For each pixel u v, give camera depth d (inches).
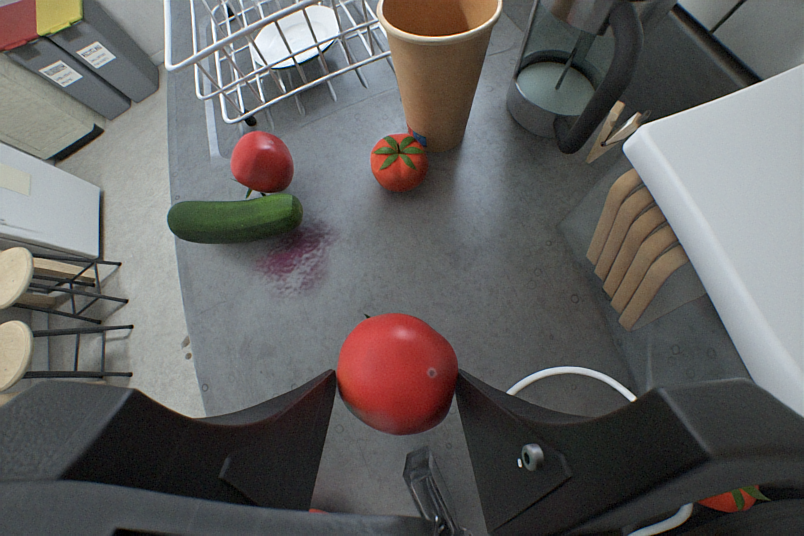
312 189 11.66
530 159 10.79
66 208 49.86
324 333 10.32
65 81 54.71
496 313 9.74
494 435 3.41
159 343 49.96
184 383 47.61
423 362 4.56
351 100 12.78
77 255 51.55
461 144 11.28
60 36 48.58
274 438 2.78
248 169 9.40
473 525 8.37
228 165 12.58
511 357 9.38
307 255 11.05
